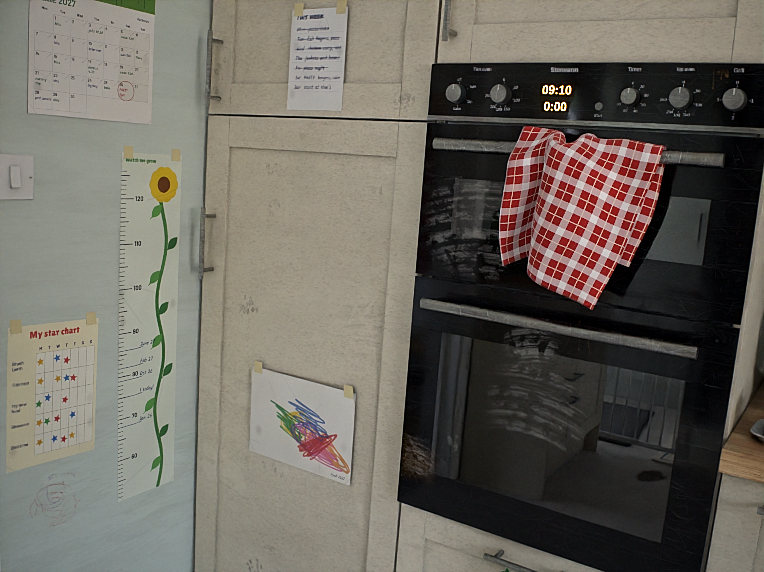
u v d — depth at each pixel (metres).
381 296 1.569
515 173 1.262
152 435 1.799
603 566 1.332
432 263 1.463
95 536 1.698
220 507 1.901
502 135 1.357
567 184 1.196
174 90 1.701
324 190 1.623
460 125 1.401
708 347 1.199
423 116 1.465
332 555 1.713
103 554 1.725
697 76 1.168
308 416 1.699
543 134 1.262
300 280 1.684
